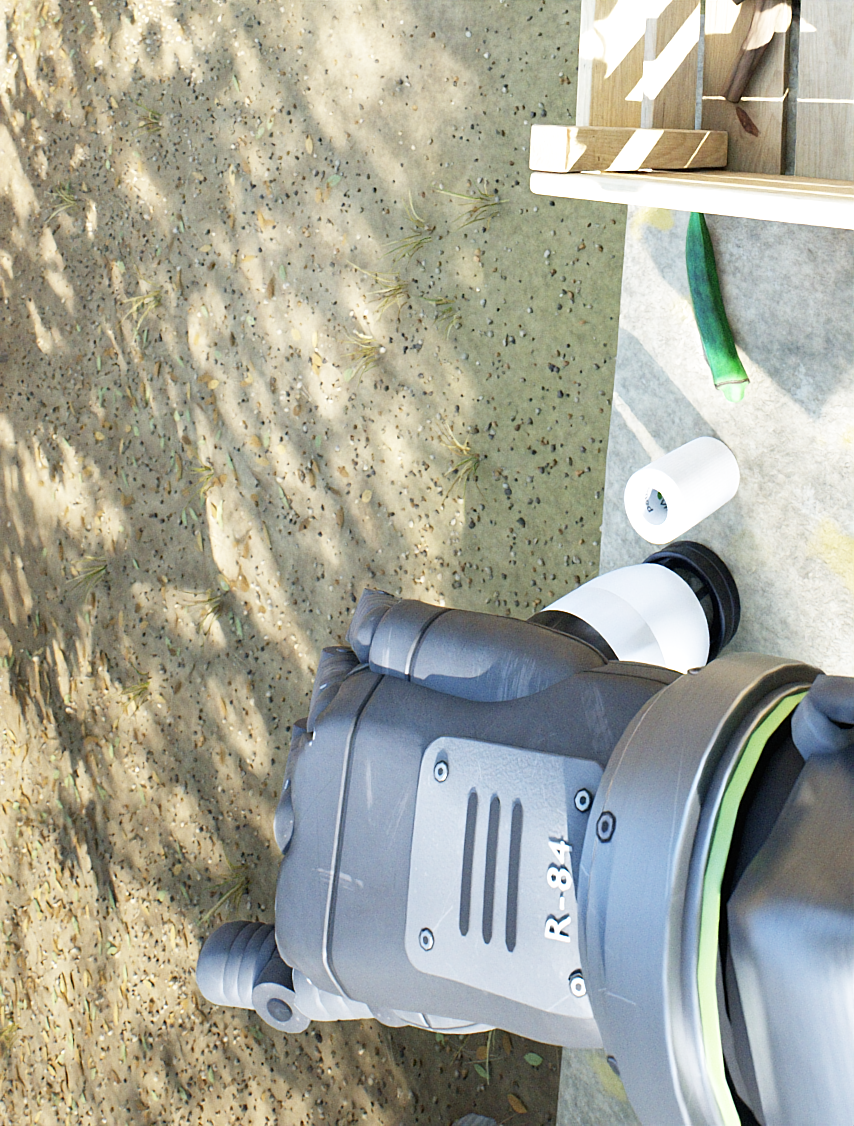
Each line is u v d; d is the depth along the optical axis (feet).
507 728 0.553
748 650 1.890
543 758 0.527
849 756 0.431
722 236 1.991
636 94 1.794
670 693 0.515
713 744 0.456
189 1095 6.789
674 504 1.737
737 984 0.397
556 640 0.599
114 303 8.236
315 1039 6.000
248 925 0.651
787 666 0.514
